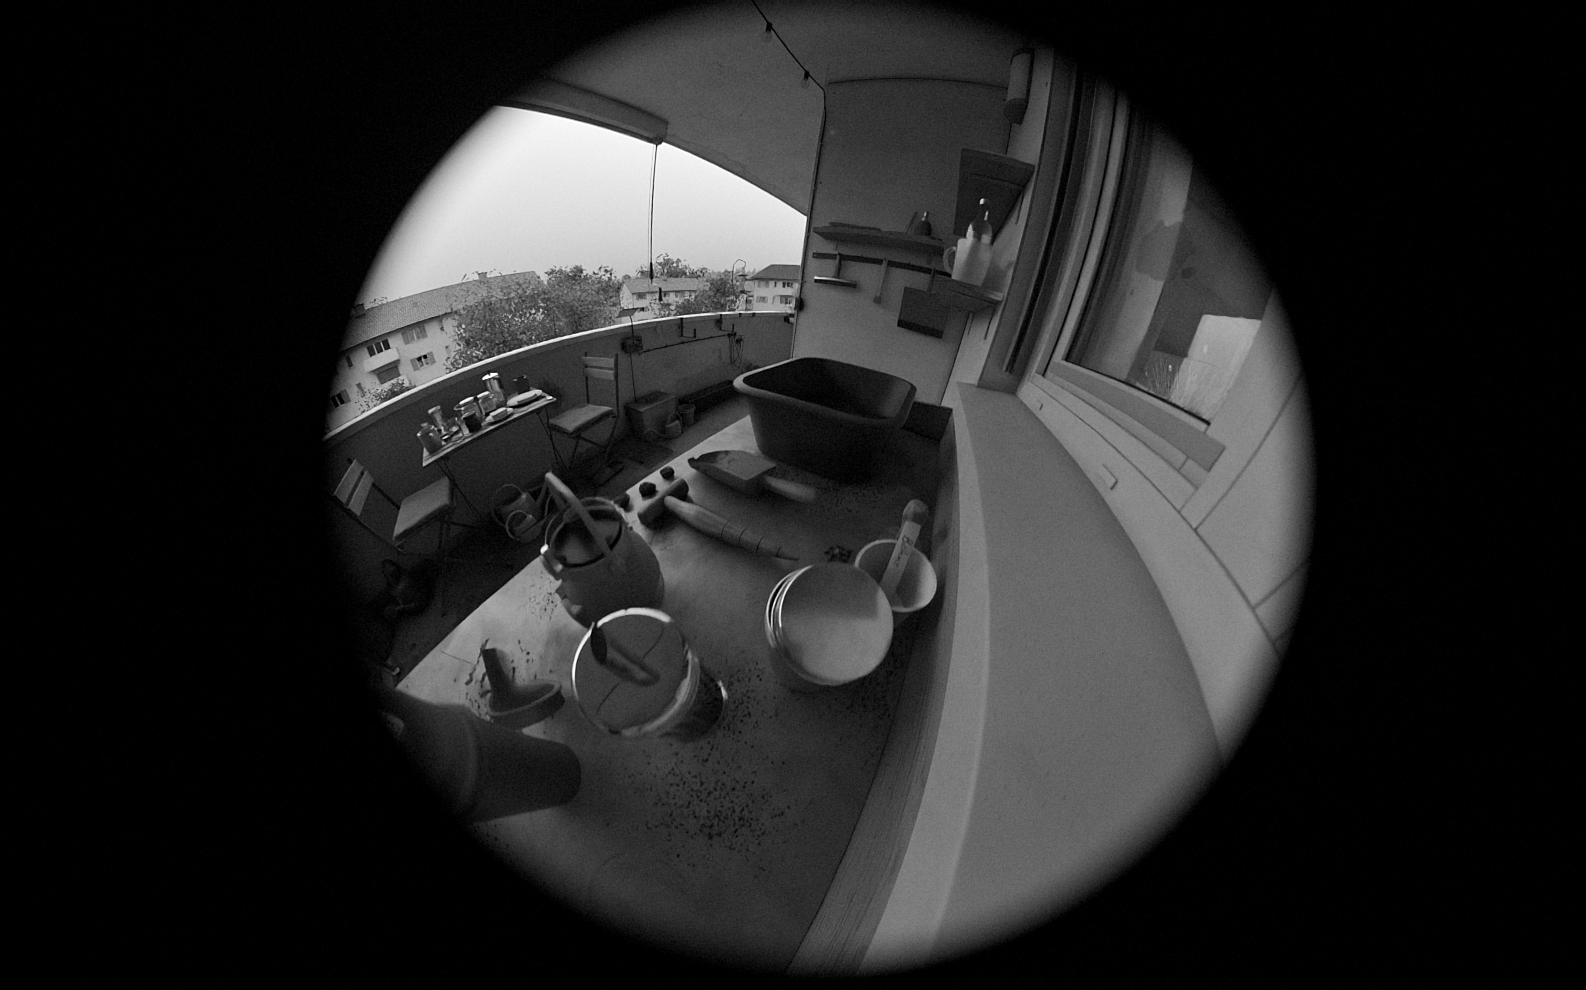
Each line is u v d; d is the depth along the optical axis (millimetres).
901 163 775
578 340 1282
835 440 412
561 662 170
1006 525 181
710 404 2656
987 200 420
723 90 589
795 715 190
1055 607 117
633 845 74
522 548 1003
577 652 97
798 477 473
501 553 856
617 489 1524
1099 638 93
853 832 111
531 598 206
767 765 152
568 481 1475
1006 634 111
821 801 132
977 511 206
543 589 220
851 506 431
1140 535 135
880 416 666
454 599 630
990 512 195
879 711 199
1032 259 371
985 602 132
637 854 70
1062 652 94
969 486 253
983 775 60
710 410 2615
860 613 174
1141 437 170
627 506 355
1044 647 100
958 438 389
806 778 147
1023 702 81
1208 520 76
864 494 460
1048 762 56
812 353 1549
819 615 164
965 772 66
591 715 77
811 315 1418
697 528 331
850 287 1250
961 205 541
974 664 110
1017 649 103
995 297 466
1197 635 60
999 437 320
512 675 137
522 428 1147
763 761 154
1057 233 298
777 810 123
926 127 617
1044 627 109
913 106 561
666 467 420
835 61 418
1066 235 306
